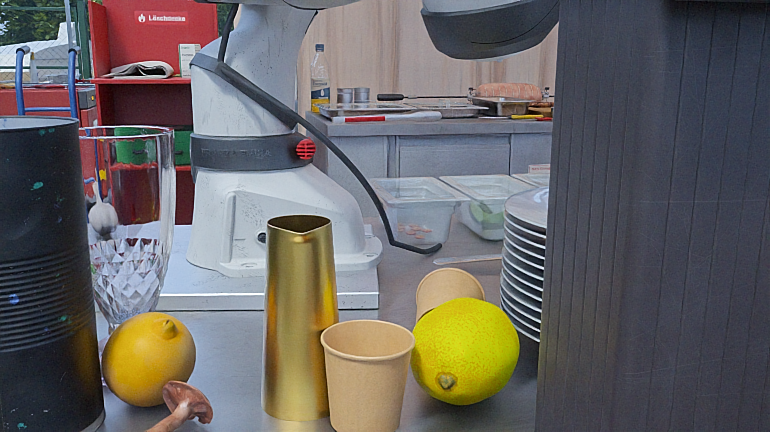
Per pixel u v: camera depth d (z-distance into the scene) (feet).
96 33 8.273
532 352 1.965
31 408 1.401
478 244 3.091
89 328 1.502
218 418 1.598
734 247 1.031
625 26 0.990
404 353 1.470
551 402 1.278
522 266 1.944
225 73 2.343
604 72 1.050
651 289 1.017
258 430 1.548
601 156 1.070
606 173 1.060
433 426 1.569
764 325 1.075
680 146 0.974
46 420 1.424
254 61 2.390
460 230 3.338
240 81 2.326
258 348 1.981
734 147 0.993
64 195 1.394
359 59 10.639
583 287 1.143
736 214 1.019
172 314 2.236
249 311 2.266
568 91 1.162
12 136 1.291
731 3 0.943
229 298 2.258
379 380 1.464
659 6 0.926
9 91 14.912
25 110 8.589
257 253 2.496
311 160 2.613
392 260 2.841
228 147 2.429
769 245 1.044
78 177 1.444
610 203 1.050
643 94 0.960
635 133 0.978
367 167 8.301
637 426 1.066
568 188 1.181
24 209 1.328
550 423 1.286
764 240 1.040
